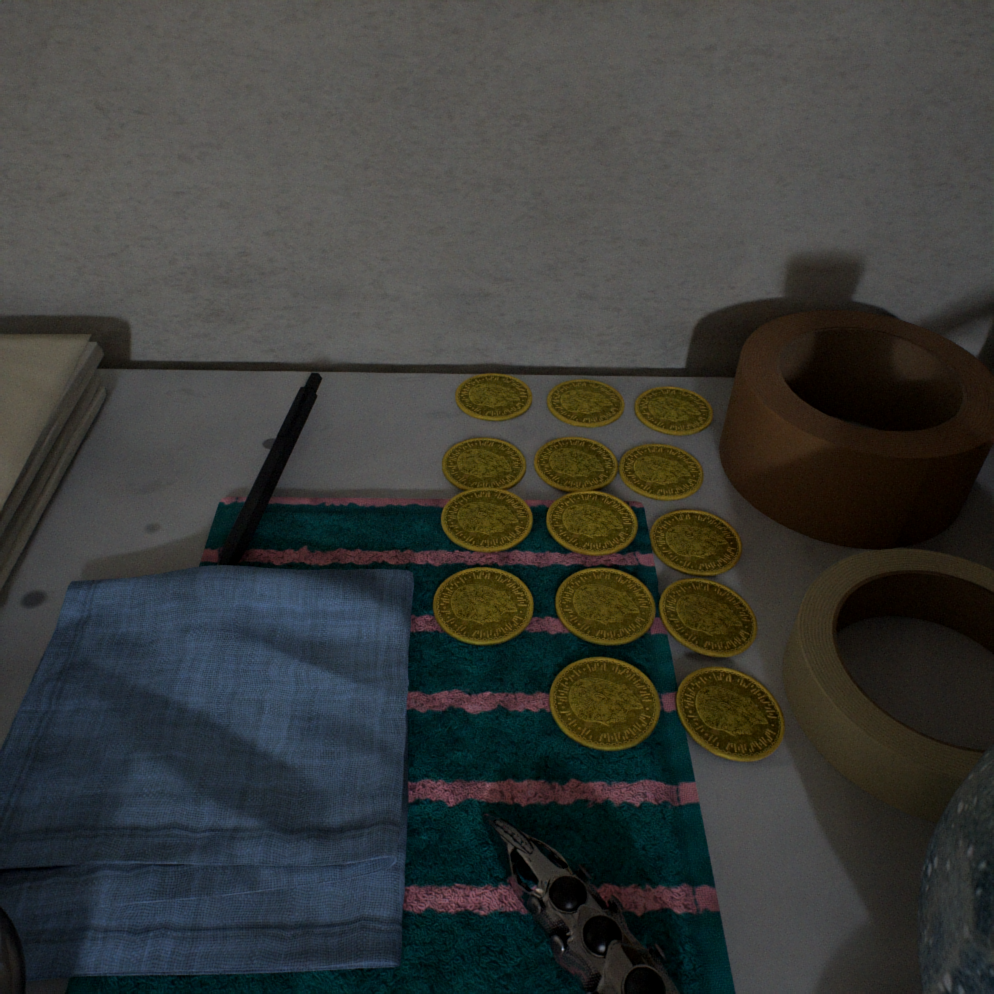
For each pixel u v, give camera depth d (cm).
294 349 49.5
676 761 31.1
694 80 40.5
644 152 42.6
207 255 45.9
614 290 47.4
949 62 40.2
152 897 26.9
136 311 47.9
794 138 42.3
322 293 47.3
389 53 39.7
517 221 44.8
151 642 33.8
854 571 34.9
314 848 28.0
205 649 33.4
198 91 40.7
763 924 27.5
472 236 45.3
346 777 29.7
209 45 39.4
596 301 47.8
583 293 47.5
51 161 42.7
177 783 29.5
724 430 43.0
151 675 32.7
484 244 45.6
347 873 27.6
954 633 36.0
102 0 38.2
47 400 39.7
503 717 32.2
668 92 40.9
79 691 32.5
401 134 42.0
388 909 26.7
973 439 37.0
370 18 38.8
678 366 50.5
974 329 49.1
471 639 34.4
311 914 26.8
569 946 24.6
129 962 25.7
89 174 43.1
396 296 47.5
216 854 27.8
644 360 50.2
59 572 37.3
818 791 30.8
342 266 46.3
